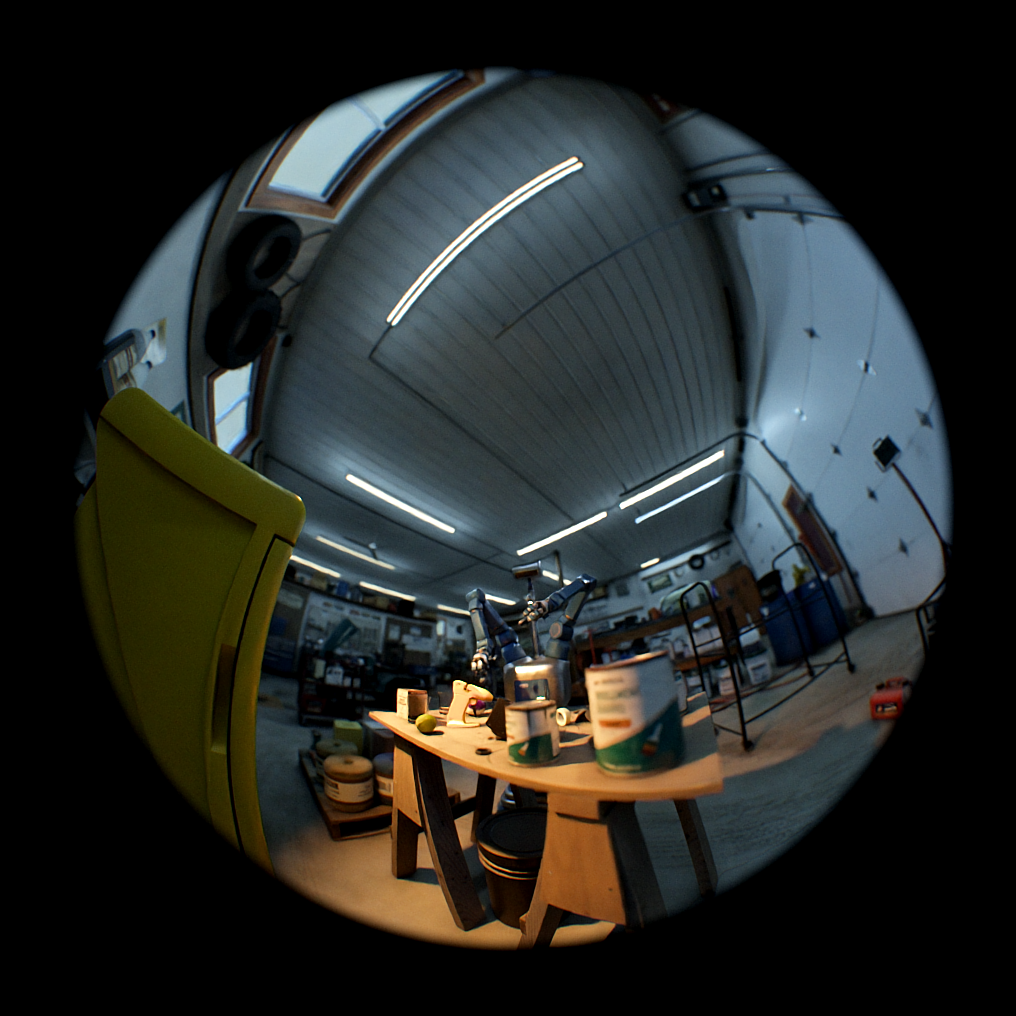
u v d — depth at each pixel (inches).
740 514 175.69
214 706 4.99
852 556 36.59
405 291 61.43
